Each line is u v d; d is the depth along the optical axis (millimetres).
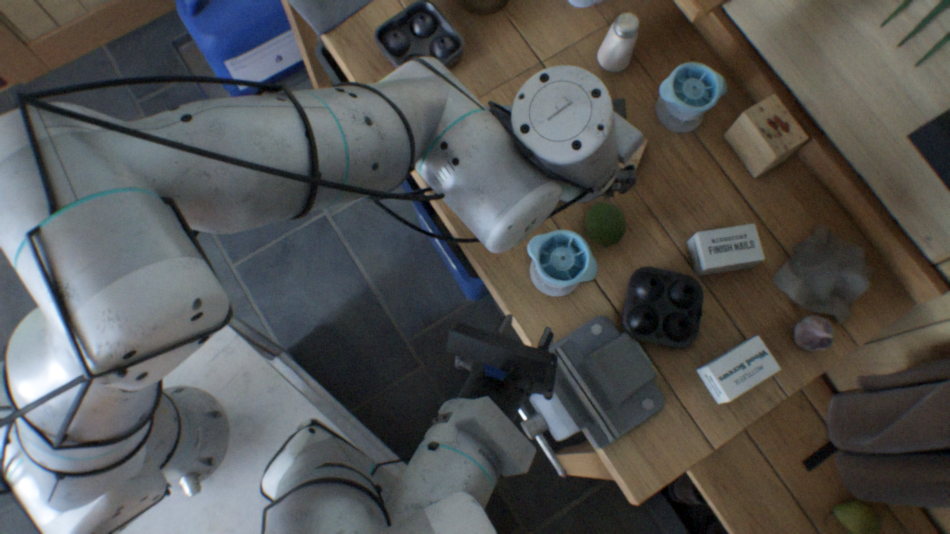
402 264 2074
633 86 1241
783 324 1143
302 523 541
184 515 1102
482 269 1147
